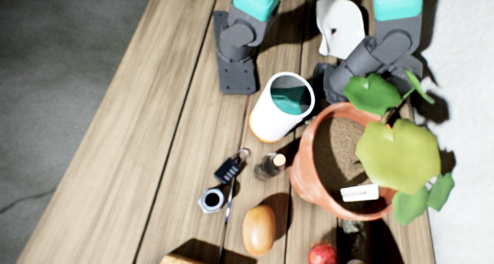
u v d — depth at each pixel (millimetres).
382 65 373
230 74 448
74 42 1082
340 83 416
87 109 1017
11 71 957
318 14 542
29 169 885
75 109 1000
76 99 1013
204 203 339
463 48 418
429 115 456
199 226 352
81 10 1141
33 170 888
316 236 431
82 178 310
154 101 380
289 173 444
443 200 302
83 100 1022
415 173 200
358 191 291
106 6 1198
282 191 430
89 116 1012
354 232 434
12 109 920
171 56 418
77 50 1076
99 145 329
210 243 351
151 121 369
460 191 371
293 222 420
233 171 388
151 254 316
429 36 498
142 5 1284
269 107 345
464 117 390
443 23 471
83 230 295
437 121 436
